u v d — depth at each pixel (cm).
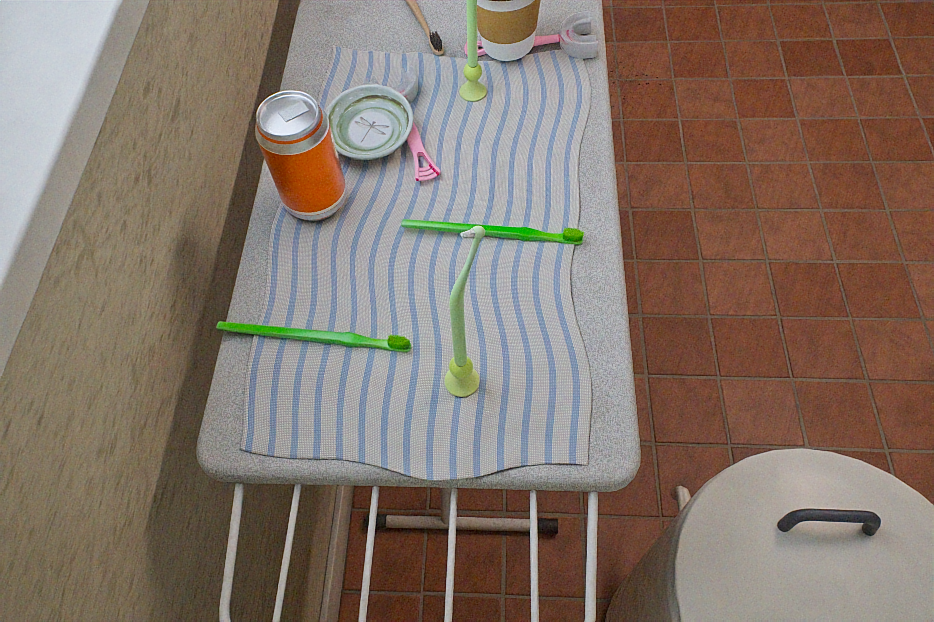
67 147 46.9
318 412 62.3
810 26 214.3
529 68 83.1
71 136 47.4
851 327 164.1
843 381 157.6
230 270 82.8
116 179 58.4
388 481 60.0
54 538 51.3
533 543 58.2
